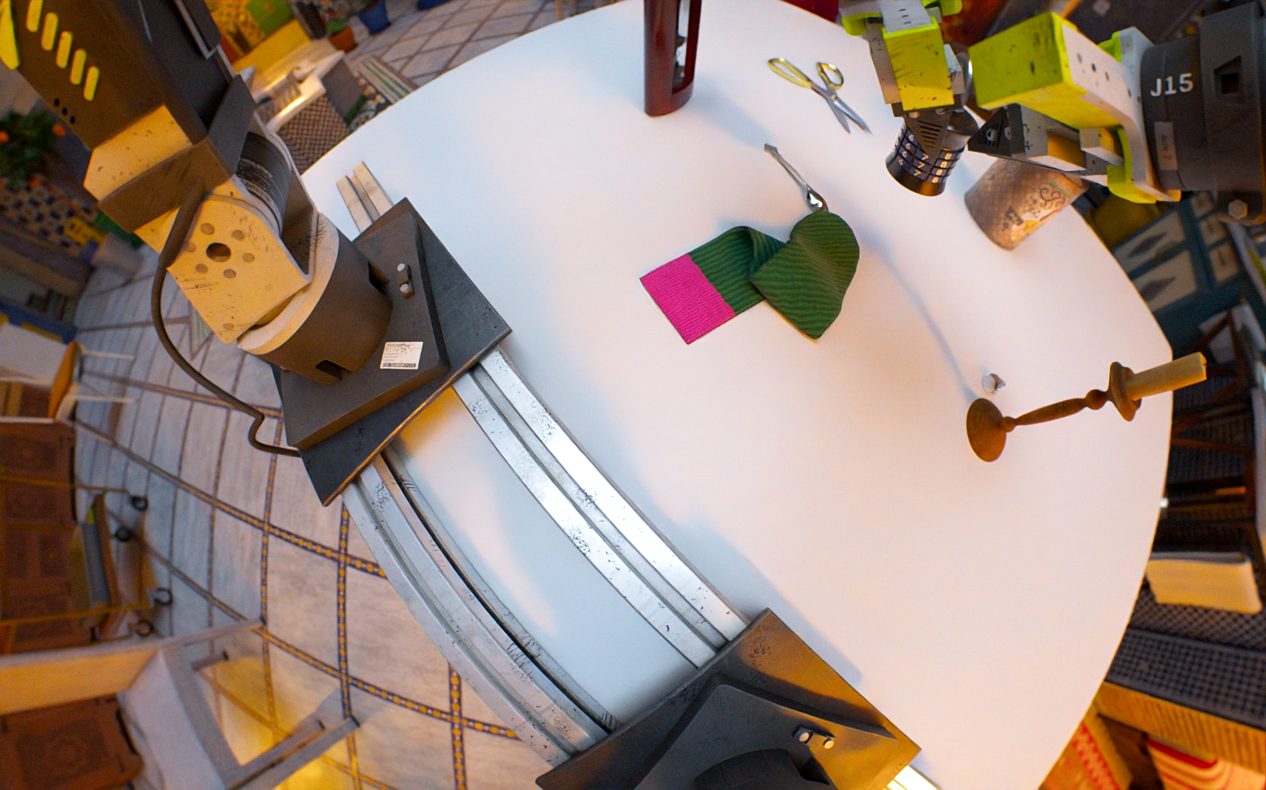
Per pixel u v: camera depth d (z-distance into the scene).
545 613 0.214
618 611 0.214
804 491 0.235
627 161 0.325
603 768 0.143
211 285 0.099
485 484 0.240
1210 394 0.458
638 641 0.208
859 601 0.209
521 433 0.217
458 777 0.687
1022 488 0.223
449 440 0.249
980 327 0.270
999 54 0.052
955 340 0.266
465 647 0.175
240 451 1.003
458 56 1.747
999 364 0.258
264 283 0.120
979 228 0.305
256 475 0.976
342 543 0.919
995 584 0.200
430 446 0.248
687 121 0.345
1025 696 0.159
